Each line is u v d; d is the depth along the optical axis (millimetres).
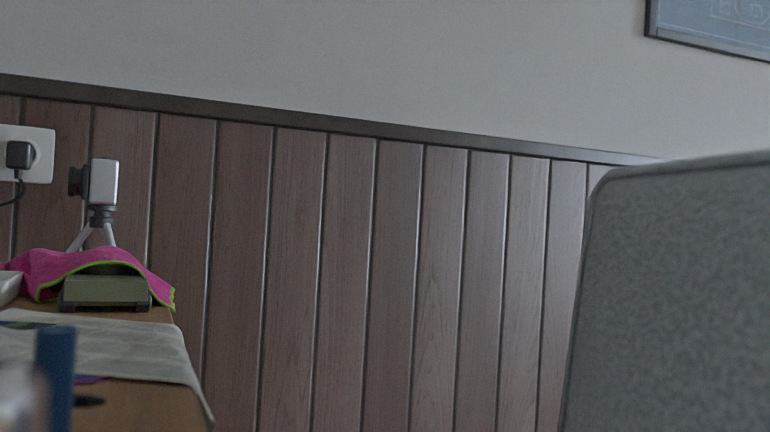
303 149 1076
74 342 274
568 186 1280
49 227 935
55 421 265
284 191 1065
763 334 275
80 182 827
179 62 1006
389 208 1136
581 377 395
